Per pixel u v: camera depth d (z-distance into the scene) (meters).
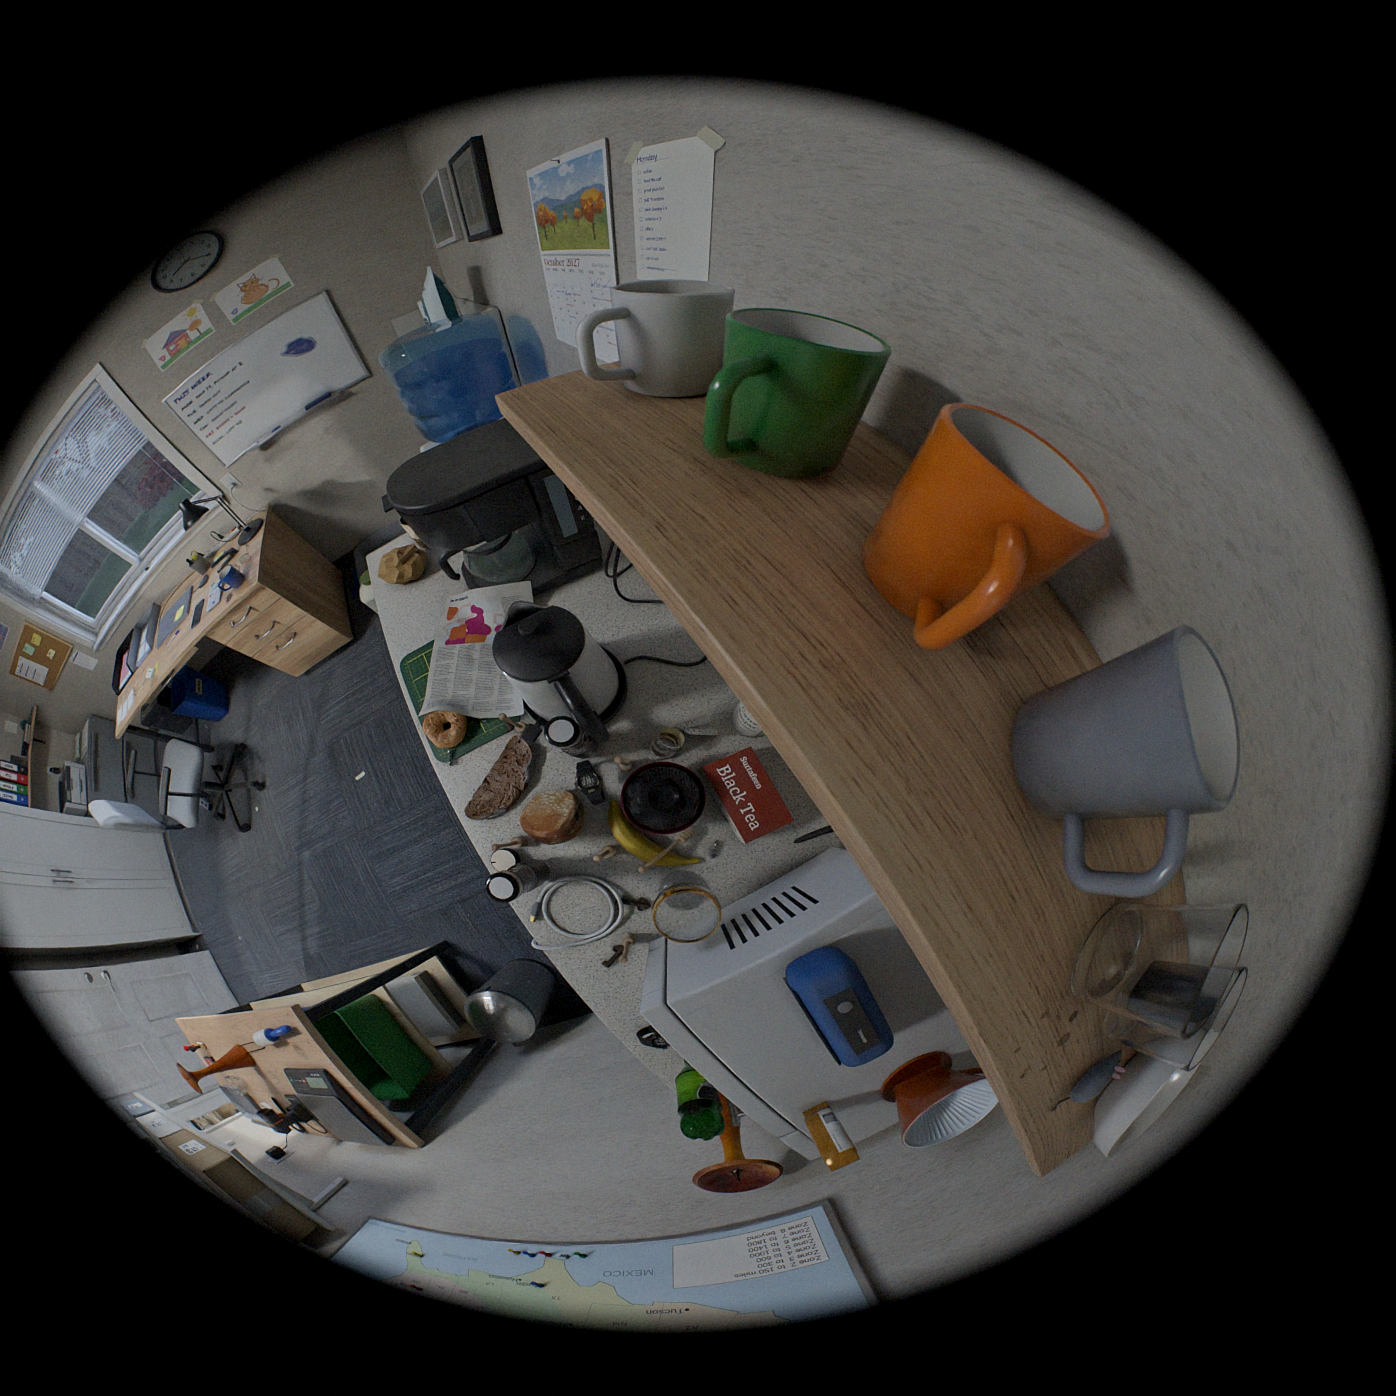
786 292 0.168
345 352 0.765
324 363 0.751
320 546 1.637
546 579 0.724
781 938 0.367
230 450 0.789
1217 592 0.073
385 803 1.498
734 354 0.130
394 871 1.408
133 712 0.847
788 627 0.170
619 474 0.199
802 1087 0.279
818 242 0.105
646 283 0.155
